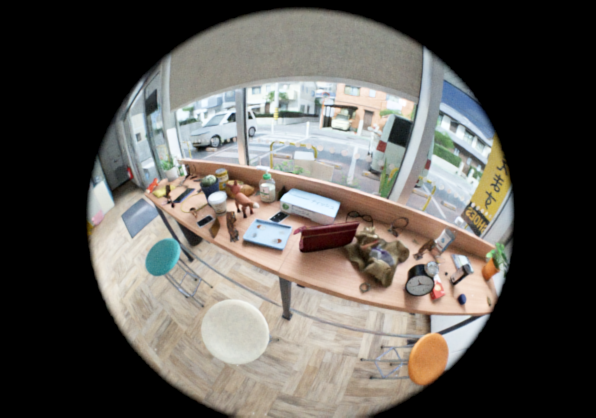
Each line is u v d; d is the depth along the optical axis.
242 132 0.775
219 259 1.385
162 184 0.806
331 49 0.324
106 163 1.811
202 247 1.468
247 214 0.604
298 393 0.519
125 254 1.080
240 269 1.332
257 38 0.327
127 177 2.911
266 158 3.842
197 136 4.351
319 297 1.182
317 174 2.259
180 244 1.118
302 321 1.007
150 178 2.979
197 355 0.617
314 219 0.590
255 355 0.386
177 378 0.362
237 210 0.601
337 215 0.640
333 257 0.469
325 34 0.271
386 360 0.501
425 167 2.467
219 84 0.550
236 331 0.449
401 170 0.592
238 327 0.464
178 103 0.690
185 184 0.772
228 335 0.427
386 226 0.605
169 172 0.785
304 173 2.274
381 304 0.342
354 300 0.373
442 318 0.694
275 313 1.044
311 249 0.465
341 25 0.215
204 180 0.543
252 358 0.374
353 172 3.481
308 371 0.675
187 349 0.624
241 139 0.806
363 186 2.918
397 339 0.813
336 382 0.589
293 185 0.693
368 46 0.261
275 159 3.794
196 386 0.381
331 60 0.363
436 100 0.263
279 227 0.554
